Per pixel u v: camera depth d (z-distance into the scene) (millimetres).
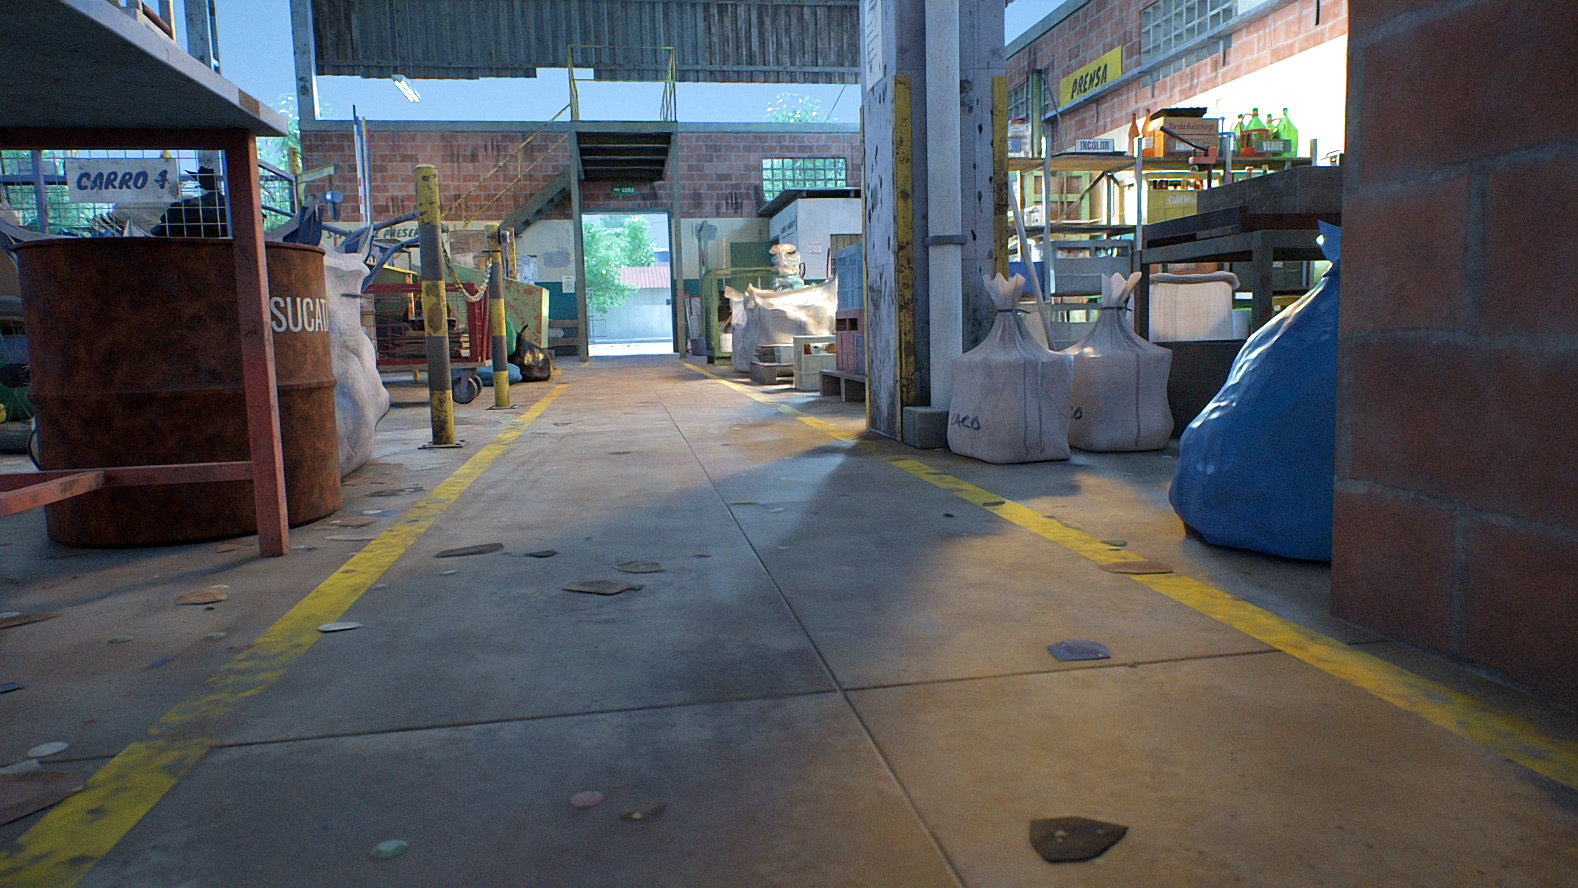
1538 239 934
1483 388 1001
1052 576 1467
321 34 17081
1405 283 1094
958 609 1311
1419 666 1052
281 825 777
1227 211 2725
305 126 16887
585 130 13755
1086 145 6195
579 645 1206
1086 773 826
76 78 1350
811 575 1515
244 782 855
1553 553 934
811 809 778
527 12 17611
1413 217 1079
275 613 1389
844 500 2163
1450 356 1039
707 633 1239
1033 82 11267
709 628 1260
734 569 1567
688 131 17962
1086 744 882
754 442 3330
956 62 2981
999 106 3117
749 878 683
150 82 1382
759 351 7214
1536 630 955
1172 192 6357
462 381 5672
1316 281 7813
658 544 1769
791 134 18305
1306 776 809
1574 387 905
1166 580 1424
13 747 945
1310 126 7801
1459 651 1045
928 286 3143
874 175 3358
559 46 17742
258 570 1656
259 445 1737
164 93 1444
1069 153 6235
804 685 1049
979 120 3115
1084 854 696
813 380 6068
